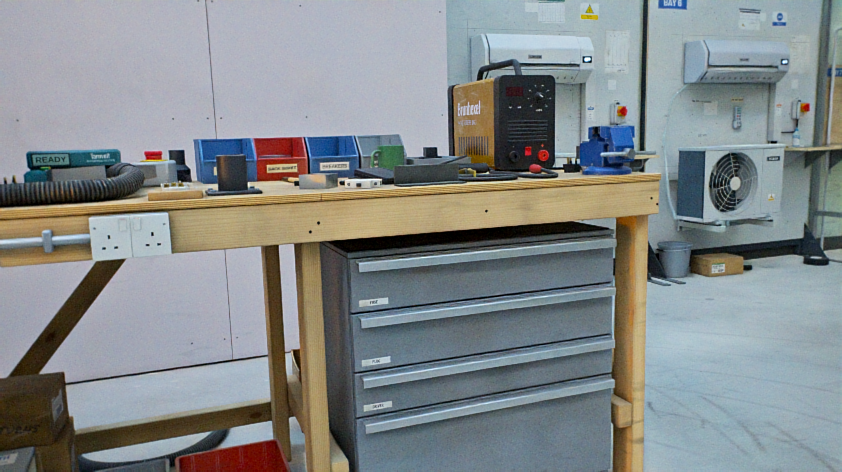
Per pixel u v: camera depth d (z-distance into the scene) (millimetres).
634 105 4917
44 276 3017
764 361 3171
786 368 3073
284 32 3250
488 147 2197
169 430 2238
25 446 1877
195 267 3244
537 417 1921
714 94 5166
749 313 3993
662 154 5065
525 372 1887
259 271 3356
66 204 1418
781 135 5464
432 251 1740
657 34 4907
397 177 1698
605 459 2030
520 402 1856
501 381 1862
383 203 1615
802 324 3746
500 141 2117
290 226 1542
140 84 3054
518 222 1756
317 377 1661
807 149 5226
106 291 3116
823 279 4825
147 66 3055
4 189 1367
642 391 2039
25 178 1805
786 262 5460
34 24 2880
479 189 1699
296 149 2223
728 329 3686
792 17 5340
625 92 4874
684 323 3821
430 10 3498
